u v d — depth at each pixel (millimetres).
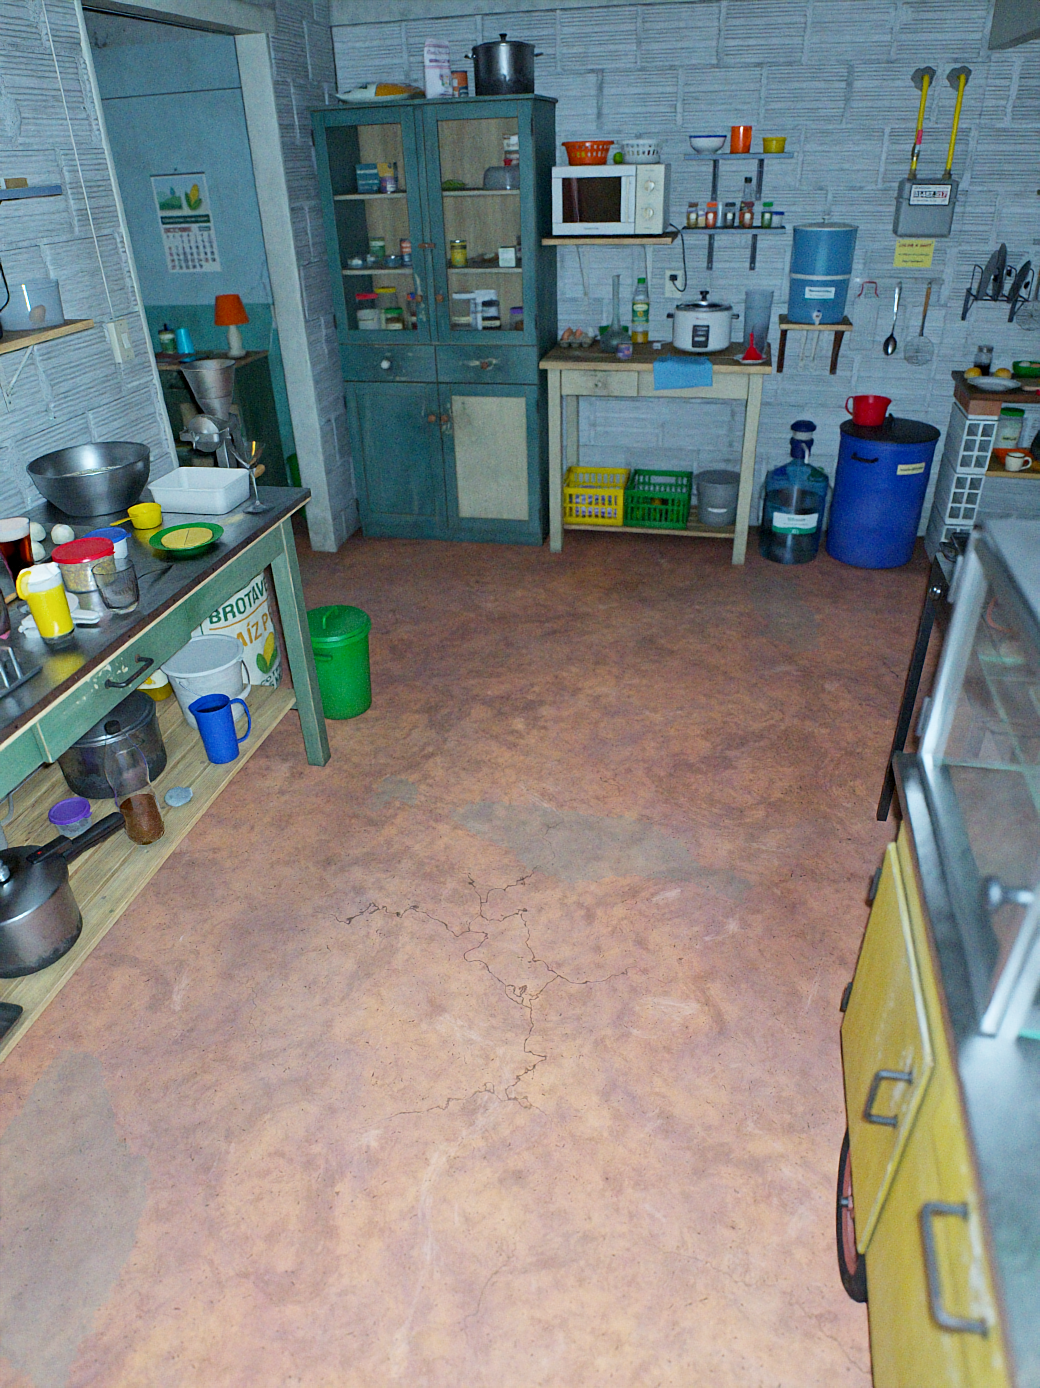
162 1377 1353
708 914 2175
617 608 3622
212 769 2326
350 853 2405
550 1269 1484
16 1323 1420
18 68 2120
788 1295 1433
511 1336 1397
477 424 3947
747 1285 1450
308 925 2183
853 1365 1341
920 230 3424
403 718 2969
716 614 3551
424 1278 1477
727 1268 1474
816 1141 1663
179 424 4718
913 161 3360
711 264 3795
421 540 4318
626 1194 1591
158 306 4457
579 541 4245
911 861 1202
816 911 2170
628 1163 1641
